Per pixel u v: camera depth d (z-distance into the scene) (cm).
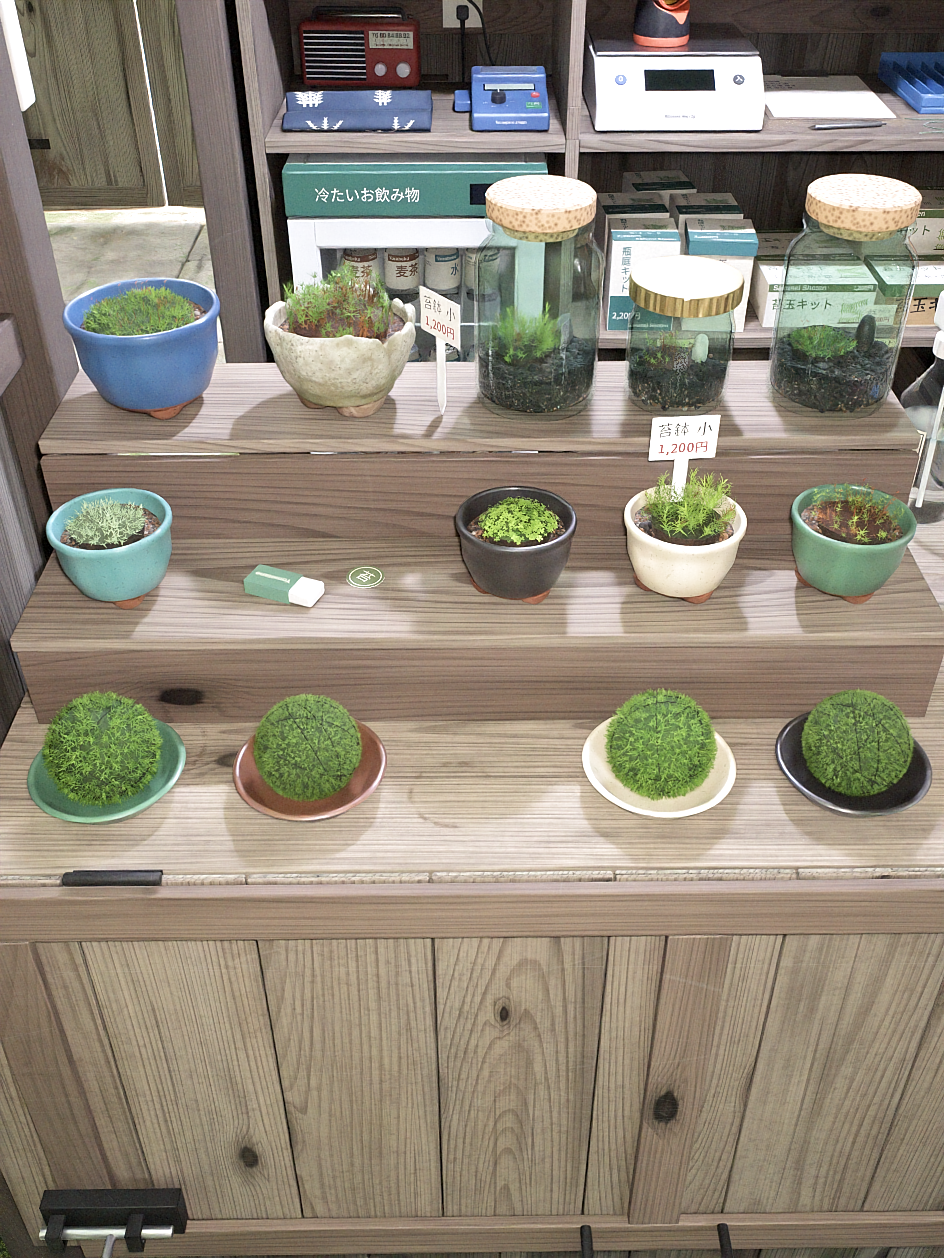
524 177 89.9
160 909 78.7
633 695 90.0
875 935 83.0
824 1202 103.7
